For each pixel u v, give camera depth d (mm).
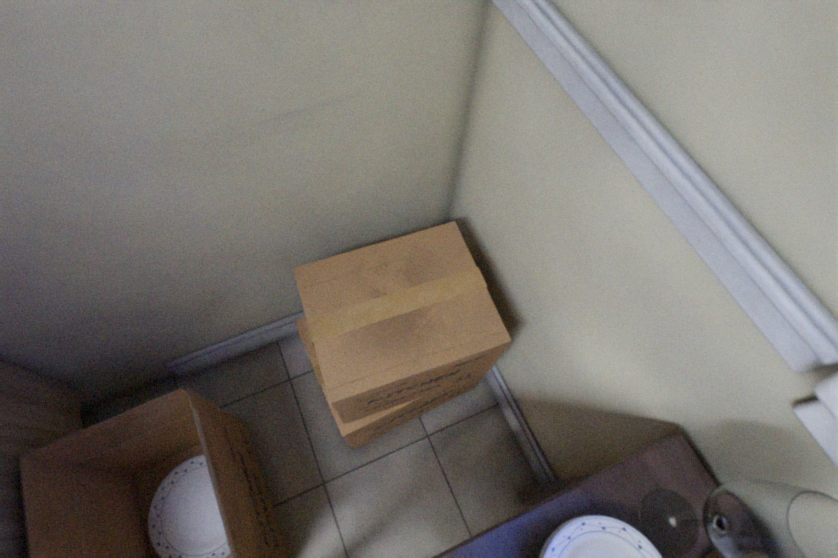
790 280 406
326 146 827
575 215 692
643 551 519
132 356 1177
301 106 731
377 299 920
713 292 504
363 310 909
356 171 920
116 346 1106
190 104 650
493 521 1219
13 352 963
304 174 866
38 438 986
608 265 660
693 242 487
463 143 975
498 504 1237
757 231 429
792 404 462
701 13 408
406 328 895
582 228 687
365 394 863
